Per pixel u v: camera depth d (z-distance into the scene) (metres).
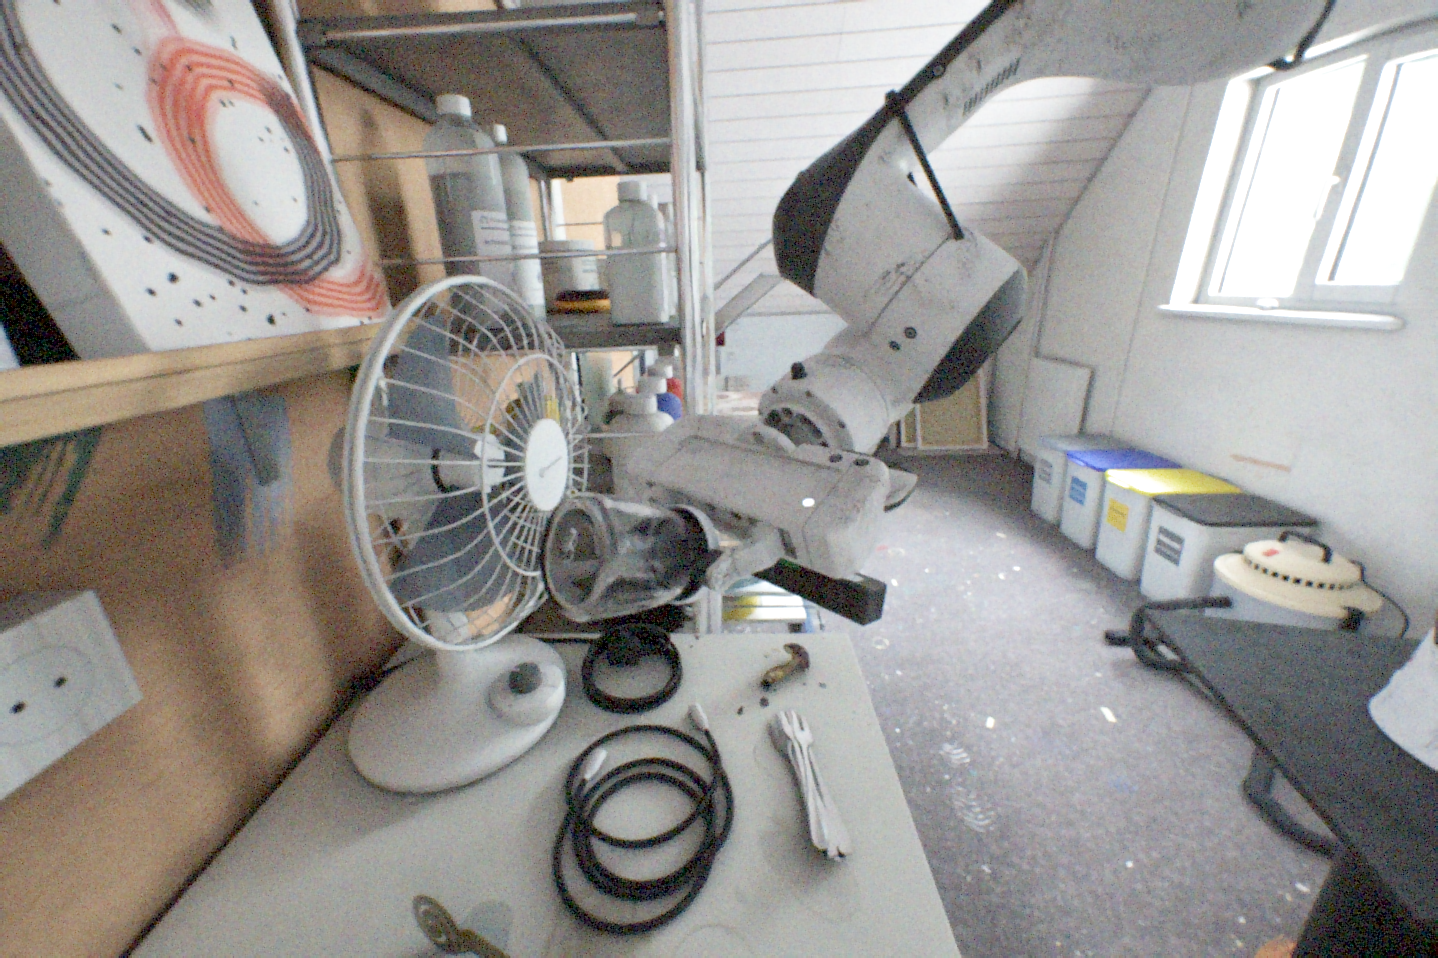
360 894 0.414
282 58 0.525
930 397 0.395
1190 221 2.426
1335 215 1.957
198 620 0.444
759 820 0.452
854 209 0.352
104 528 0.381
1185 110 2.446
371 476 0.447
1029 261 3.563
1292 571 1.652
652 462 0.411
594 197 1.837
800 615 1.812
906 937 0.372
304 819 0.473
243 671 0.483
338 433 0.472
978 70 0.338
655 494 0.387
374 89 0.649
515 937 0.381
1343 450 1.867
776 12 2.360
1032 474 3.523
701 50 1.175
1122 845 1.296
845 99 2.673
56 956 0.355
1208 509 2.002
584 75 0.692
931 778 1.471
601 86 0.733
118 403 0.276
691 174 0.540
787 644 0.621
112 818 0.386
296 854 0.445
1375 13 1.752
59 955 0.356
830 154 0.361
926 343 0.353
